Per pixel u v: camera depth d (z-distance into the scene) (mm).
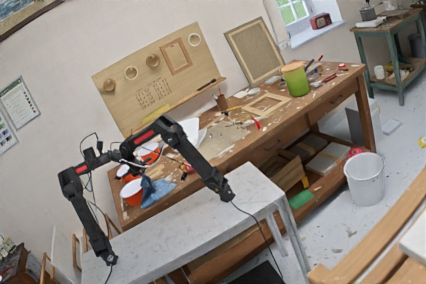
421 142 2109
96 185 2129
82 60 1883
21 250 1820
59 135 1926
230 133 1819
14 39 1615
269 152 1729
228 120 2012
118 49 1977
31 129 1820
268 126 1692
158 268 1074
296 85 1828
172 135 1139
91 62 1915
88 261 1265
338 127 3011
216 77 2335
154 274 1079
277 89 2141
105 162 1485
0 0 1475
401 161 2138
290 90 1881
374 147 2185
